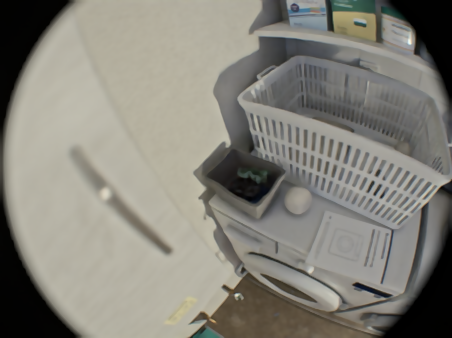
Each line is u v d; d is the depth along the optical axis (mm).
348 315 690
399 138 580
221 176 577
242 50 522
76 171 110
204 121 511
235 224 565
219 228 767
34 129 76
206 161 572
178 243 229
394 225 375
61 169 100
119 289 168
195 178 559
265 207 482
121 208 108
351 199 435
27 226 80
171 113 421
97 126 114
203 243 275
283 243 459
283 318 1031
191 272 277
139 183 160
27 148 75
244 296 1199
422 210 420
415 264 319
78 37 78
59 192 102
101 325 151
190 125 478
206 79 463
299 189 468
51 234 99
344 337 798
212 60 453
